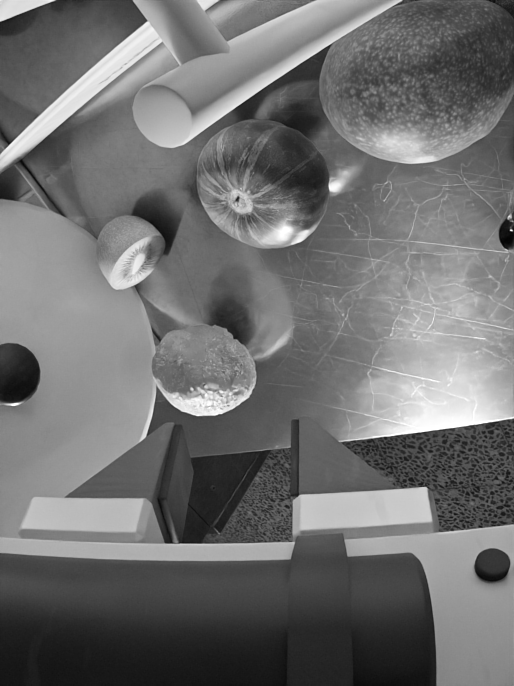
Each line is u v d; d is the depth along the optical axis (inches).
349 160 12.93
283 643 2.79
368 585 3.01
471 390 15.57
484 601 3.39
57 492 17.18
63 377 17.09
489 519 69.05
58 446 17.01
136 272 17.09
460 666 3.04
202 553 4.02
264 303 17.05
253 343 18.35
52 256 17.22
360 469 5.08
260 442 21.60
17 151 13.93
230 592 3.07
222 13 11.77
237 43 4.16
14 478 16.30
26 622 2.98
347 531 4.36
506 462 61.61
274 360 18.41
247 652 2.78
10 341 16.17
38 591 3.15
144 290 19.06
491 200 11.92
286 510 88.71
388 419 17.79
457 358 15.11
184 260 17.38
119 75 14.03
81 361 17.44
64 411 17.10
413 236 13.45
